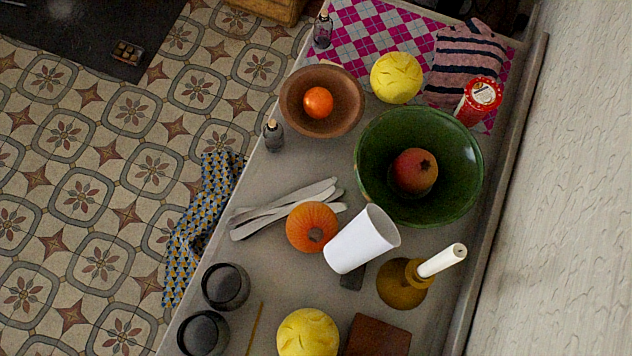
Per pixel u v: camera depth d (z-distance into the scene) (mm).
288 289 855
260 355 817
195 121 1962
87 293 1722
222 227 887
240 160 1909
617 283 446
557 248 594
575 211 584
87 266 1753
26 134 1915
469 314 794
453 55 983
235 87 2021
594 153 593
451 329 822
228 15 2140
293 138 952
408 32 1045
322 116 927
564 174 658
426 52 1030
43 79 1999
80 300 1714
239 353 816
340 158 942
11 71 2005
